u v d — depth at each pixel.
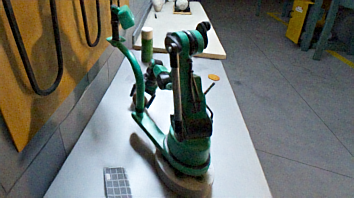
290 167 0.853
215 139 0.464
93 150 0.514
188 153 0.337
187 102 0.338
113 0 0.770
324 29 1.502
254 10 3.264
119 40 0.628
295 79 1.442
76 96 0.547
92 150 0.514
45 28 0.383
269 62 1.746
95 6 0.604
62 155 0.490
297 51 1.809
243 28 2.630
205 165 0.337
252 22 2.770
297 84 1.384
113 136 0.550
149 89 0.591
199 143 0.333
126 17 0.561
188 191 0.340
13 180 0.328
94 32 0.604
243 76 1.643
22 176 0.350
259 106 1.280
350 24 1.596
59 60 0.389
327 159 0.836
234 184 0.352
